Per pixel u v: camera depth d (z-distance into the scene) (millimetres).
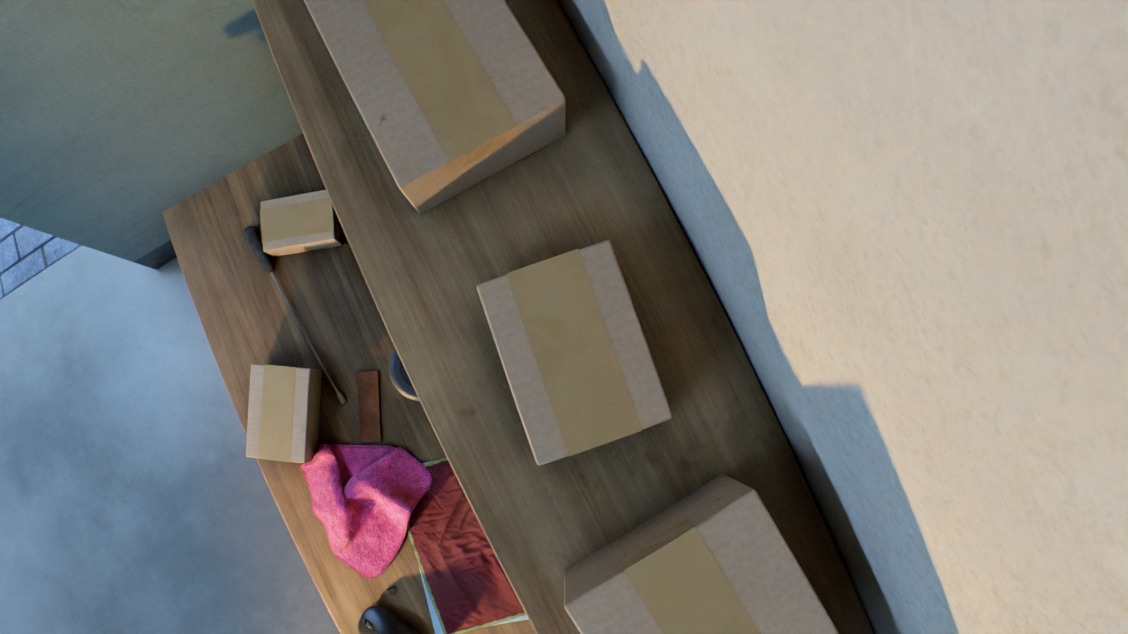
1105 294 149
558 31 540
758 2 257
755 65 287
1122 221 134
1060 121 141
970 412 241
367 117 459
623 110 527
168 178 1541
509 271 518
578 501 499
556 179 526
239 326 1036
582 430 455
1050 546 214
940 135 191
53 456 1893
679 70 375
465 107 459
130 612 1838
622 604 404
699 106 374
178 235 1053
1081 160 140
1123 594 177
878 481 363
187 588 1850
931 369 258
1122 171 128
